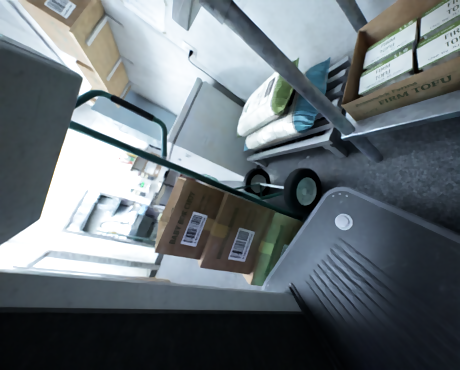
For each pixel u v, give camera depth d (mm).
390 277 326
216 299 335
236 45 967
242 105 1510
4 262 2308
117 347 205
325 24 726
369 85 504
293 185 715
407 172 561
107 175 3424
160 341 231
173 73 1415
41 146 243
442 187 478
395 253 334
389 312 309
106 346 201
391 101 437
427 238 305
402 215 348
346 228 430
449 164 484
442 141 517
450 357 241
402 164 582
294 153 1137
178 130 1153
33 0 867
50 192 3008
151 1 893
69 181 3138
